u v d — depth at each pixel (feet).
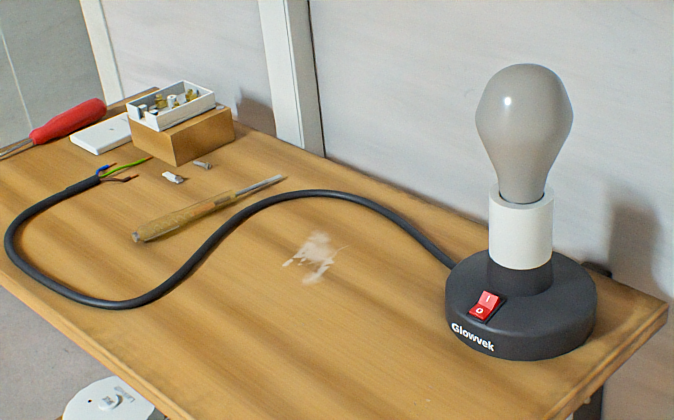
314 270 2.223
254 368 1.936
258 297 2.148
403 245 2.285
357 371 1.902
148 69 3.450
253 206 2.467
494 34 2.162
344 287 2.154
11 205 2.617
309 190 2.513
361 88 2.599
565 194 2.219
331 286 2.162
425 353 1.933
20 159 2.859
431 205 2.436
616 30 1.924
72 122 2.961
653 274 2.135
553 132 1.694
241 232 2.397
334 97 2.707
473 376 1.862
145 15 3.291
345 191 2.535
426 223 2.363
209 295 2.171
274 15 2.604
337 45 2.593
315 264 2.245
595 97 2.034
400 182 2.656
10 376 5.996
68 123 2.952
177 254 2.333
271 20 2.624
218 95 3.172
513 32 2.119
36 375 5.981
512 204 1.827
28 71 6.719
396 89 2.493
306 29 2.633
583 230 2.228
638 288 2.185
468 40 2.229
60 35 6.803
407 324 2.019
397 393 1.838
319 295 2.136
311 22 2.633
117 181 2.690
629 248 2.151
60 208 2.581
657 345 2.222
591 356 1.888
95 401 3.292
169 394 1.891
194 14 3.058
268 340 2.011
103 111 3.032
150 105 2.820
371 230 2.355
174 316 2.113
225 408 1.842
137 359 1.994
